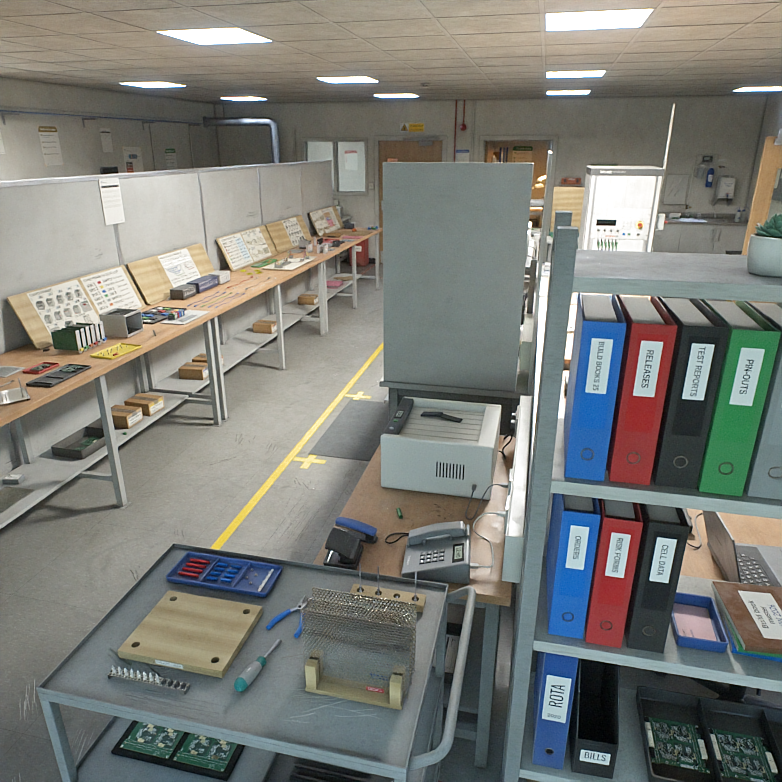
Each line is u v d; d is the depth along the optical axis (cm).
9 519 309.1
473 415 249.5
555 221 131.2
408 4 318.5
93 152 789.0
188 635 151.5
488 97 933.3
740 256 126.3
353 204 1066.5
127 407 417.7
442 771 206.5
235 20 359.1
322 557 193.5
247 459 412.0
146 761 155.0
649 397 113.9
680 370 111.3
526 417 243.7
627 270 112.2
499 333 298.2
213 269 539.2
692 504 116.9
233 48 462.0
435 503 222.6
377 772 122.2
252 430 453.9
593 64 554.9
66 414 399.3
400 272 298.8
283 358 571.2
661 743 157.2
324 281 666.2
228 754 155.8
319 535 331.6
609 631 133.6
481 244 285.3
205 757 155.0
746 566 185.9
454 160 1001.5
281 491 373.8
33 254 362.2
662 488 119.0
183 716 132.5
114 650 149.9
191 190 518.9
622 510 129.1
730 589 145.9
